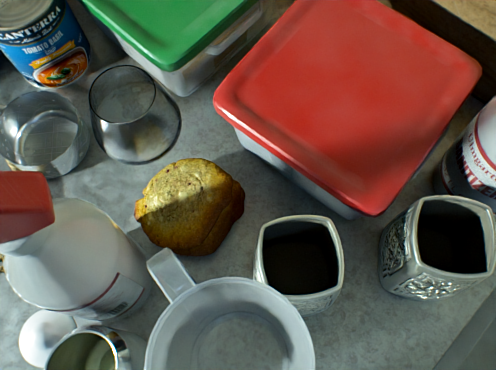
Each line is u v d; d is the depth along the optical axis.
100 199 0.534
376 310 0.492
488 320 0.546
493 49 0.505
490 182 0.433
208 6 0.494
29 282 0.338
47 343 0.429
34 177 0.272
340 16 0.489
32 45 0.505
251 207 0.529
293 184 0.538
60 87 0.581
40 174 0.276
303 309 0.430
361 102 0.456
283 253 0.507
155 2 0.496
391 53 0.474
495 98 0.412
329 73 0.467
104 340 0.478
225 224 0.494
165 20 0.489
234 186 0.506
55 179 0.542
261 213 0.527
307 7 0.492
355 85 0.462
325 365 0.475
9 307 0.495
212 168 0.499
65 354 0.417
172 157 0.550
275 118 0.451
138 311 0.493
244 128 0.449
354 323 0.488
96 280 0.360
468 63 0.467
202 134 0.560
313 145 0.441
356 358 0.477
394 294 0.497
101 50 0.599
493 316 0.547
